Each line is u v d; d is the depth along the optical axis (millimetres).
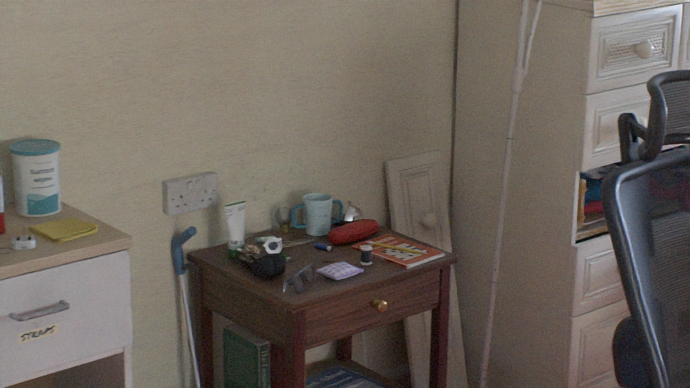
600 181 3712
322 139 3615
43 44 3018
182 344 3475
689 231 2793
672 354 2728
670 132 2721
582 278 3672
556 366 3766
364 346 3825
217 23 3307
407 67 3754
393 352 3993
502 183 3610
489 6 3706
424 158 3853
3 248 2737
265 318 3192
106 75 3141
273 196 3553
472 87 3816
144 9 3164
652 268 2710
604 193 2610
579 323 3712
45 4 2998
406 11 3701
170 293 3411
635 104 3650
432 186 3878
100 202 3213
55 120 3083
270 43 3426
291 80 3499
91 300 2807
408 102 3788
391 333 3968
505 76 3709
